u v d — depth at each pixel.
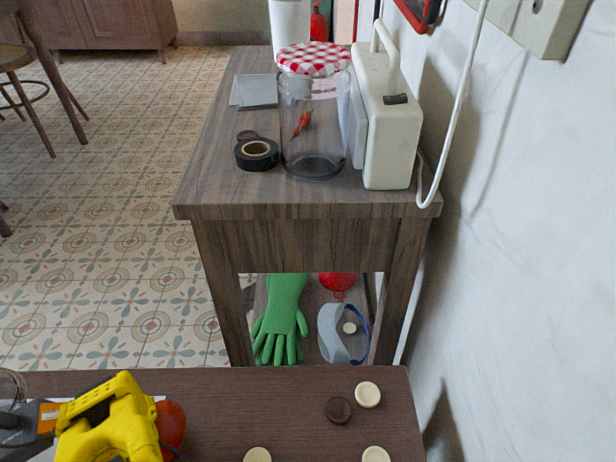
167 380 0.540
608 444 0.253
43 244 1.563
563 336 0.294
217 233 0.525
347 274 1.089
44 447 0.349
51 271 1.454
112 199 1.781
